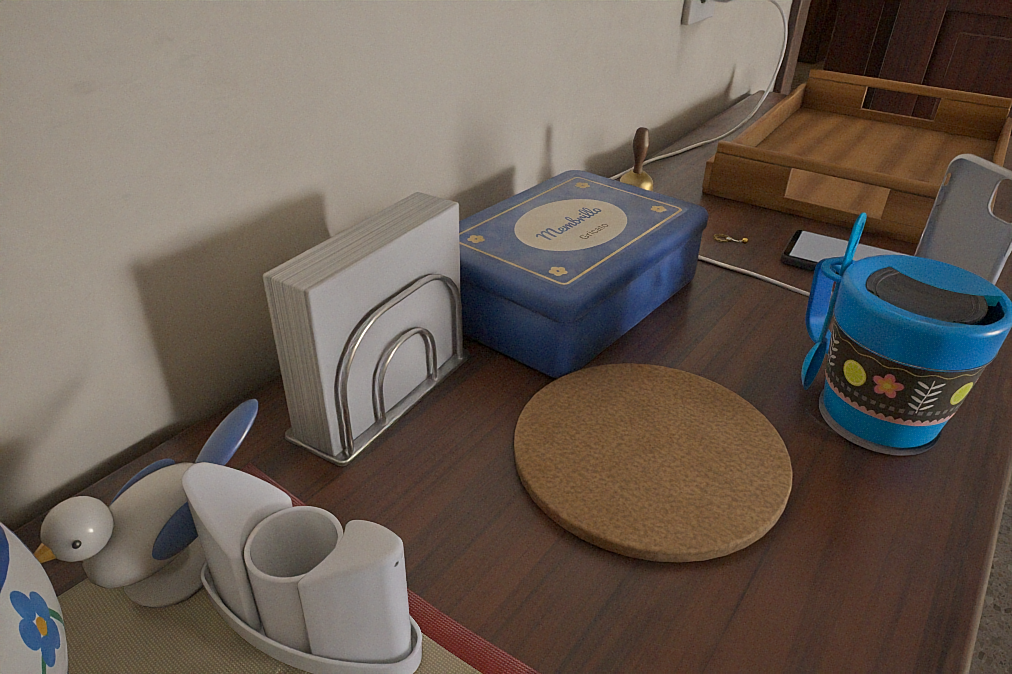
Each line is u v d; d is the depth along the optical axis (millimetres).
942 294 472
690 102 1059
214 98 447
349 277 427
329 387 442
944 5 1948
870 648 369
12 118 362
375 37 534
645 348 587
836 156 958
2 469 419
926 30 1997
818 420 517
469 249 569
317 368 431
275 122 489
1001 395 546
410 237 468
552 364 540
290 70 485
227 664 352
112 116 401
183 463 383
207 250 480
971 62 1972
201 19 423
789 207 811
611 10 792
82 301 423
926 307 461
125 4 387
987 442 501
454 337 558
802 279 689
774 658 363
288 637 343
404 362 507
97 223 415
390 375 497
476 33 624
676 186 875
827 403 512
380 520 432
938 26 1977
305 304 407
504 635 370
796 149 977
